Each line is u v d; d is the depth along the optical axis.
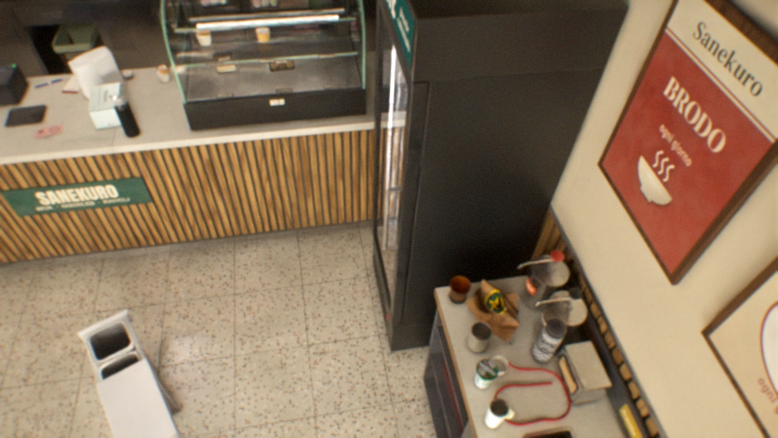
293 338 2.933
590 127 1.773
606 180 1.715
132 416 2.148
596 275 1.845
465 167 1.849
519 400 1.790
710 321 1.320
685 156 1.304
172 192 2.860
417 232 2.087
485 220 2.109
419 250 2.184
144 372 2.272
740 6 1.119
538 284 1.914
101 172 2.674
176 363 2.811
